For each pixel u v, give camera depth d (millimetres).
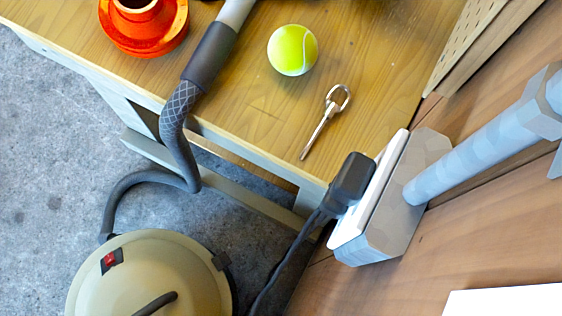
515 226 216
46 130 1660
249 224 1628
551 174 201
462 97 481
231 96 765
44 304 1558
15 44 1711
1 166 1633
